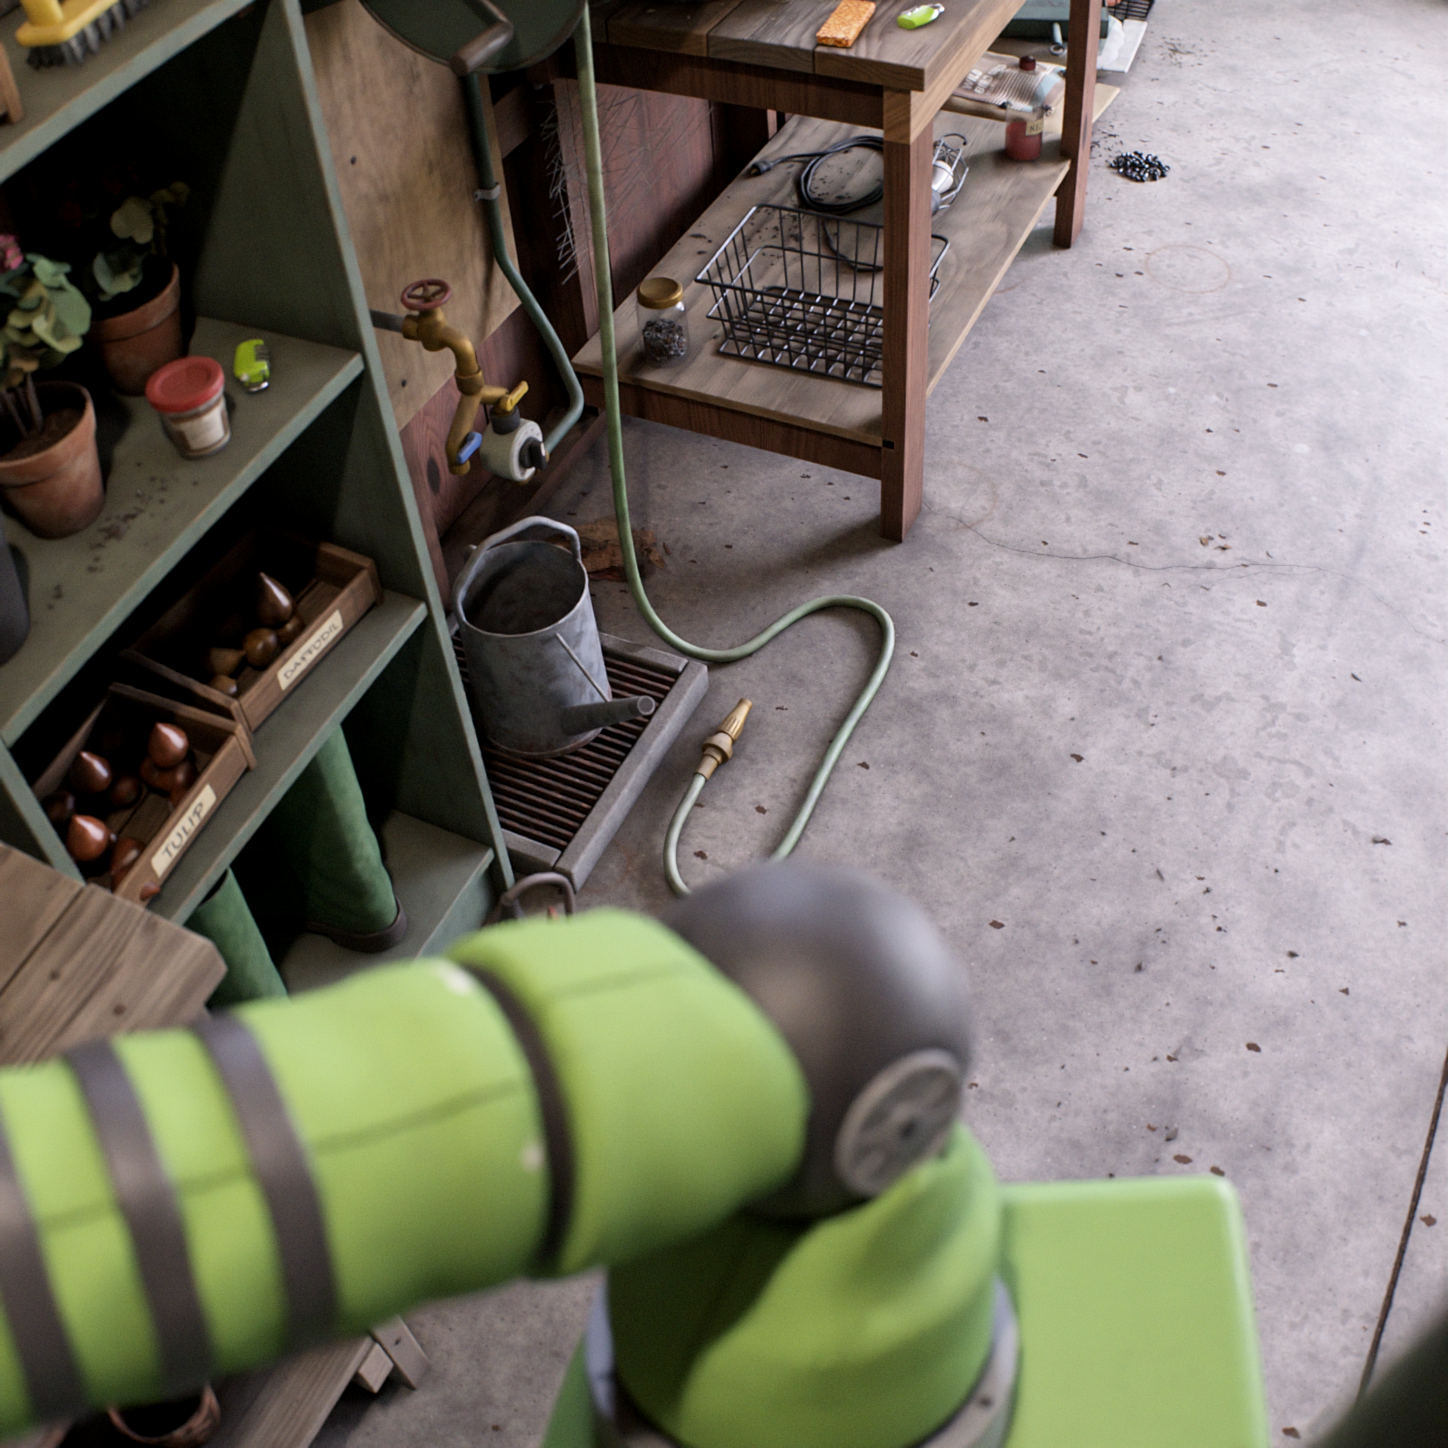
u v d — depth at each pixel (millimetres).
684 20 1980
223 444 1339
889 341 2209
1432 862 2013
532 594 2206
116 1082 385
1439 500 2477
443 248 2069
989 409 2691
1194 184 3158
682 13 1996
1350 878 2009
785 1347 510
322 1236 386
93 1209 362
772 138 2973
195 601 1631
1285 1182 1738
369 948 1879
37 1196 358
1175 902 2009
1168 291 2900
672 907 532
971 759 2190
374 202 1899
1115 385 2717
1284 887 2009
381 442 1505
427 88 1916
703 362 2499
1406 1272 1646
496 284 2219
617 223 2718
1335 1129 1776
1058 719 2226
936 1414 545
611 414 2022
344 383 1413
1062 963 1963
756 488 2593
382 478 1545
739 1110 450
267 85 1232
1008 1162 1791
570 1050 427
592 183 1774
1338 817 2075
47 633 1206
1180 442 2606
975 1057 1886
